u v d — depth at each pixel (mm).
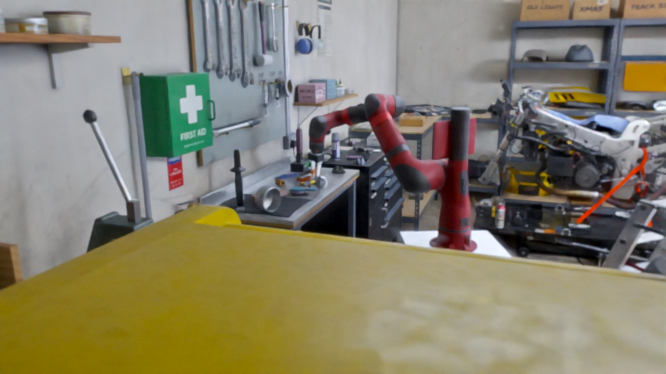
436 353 448
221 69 2342
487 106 5779
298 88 3262
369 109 2335
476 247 2287
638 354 446
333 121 2708
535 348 456
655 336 475
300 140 3059
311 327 492
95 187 1766
